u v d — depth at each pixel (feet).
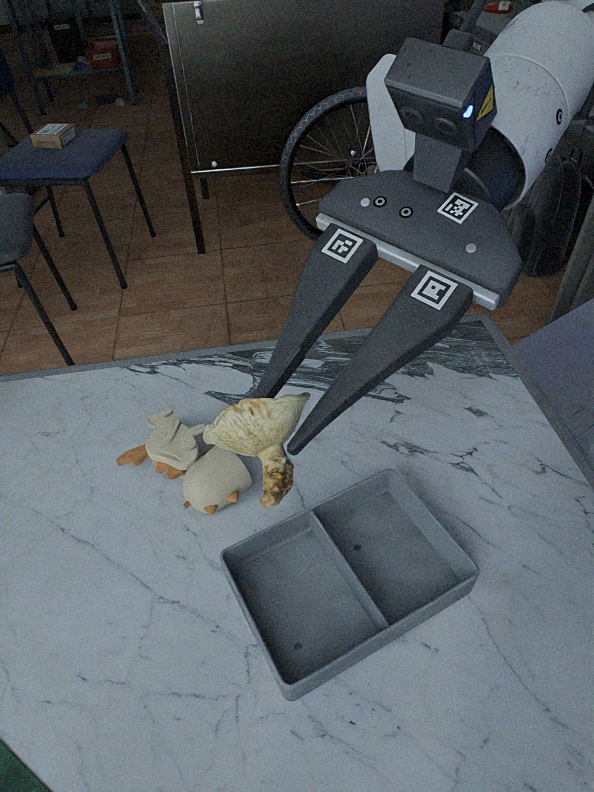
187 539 1.412
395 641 1.201
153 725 1.102
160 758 1.059
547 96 0.946
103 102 12.465
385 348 0.922
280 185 6.406
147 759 1.059
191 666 1.183
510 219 6.522
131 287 6.764
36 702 1.142
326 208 1.051
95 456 1.631
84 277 6.993
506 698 1.106
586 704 1.089
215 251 7.304
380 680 1.144
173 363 1.924
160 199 8.579
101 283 6.867
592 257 4.547
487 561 1.327
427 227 0.970
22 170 5.787
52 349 5.941
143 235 7.736
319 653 1.177
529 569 1.307
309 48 5.614
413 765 1.031
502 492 1.469
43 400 1.819
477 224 0.946
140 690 1.152
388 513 1.424
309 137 6.036
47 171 5.750
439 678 1.141
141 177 9.259
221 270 6.947
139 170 9.489
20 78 14.766
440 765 1.028
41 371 1.939
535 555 1.332
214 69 5.685
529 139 0.937
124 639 1.232
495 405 1.703
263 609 1.254
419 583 1.281
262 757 1.053
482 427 1.640
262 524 1.434
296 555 1.350
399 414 1.695
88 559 1.383
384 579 1.293
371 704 1.112
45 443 1.678
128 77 11.885
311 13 5.388
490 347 1.905
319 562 1.333
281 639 1.203
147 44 17.012
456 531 1.391
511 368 1.822
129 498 1.514
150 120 11.463
